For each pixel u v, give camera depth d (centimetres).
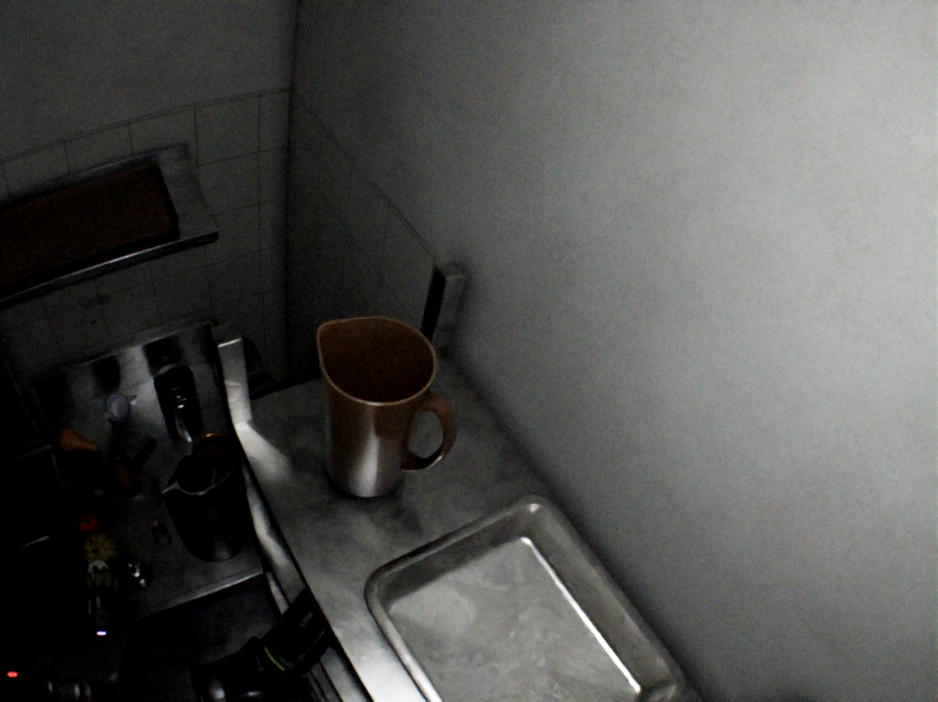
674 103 47.4
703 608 62.8
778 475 49.7
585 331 68.0
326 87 107.5
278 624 83.4
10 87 83.0
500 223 75.3
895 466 38.4
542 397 79.2
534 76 61.0
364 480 72.6
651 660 63.0
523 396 82.9
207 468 115.5
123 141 109.0
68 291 126.2
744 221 45.7
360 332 69.1
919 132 29.3
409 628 66.1
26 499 139.2
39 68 84.6
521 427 85.7
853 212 36.5
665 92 47.7
